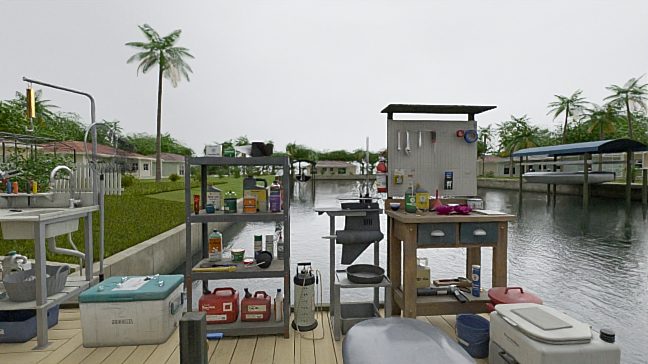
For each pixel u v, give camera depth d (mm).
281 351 1867
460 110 2348
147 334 1934
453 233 2027
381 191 2386
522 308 1590
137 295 1911
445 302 2053
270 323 2047
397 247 2322
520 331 1450
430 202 2421
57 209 2295
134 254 4675
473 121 2432
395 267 2325
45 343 1929
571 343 1331
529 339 1386
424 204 2327
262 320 2067
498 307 1618
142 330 1929
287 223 1990
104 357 1810
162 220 7177
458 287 2298
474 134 2401
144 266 4974
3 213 2075
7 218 1846
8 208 2367
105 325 1906
